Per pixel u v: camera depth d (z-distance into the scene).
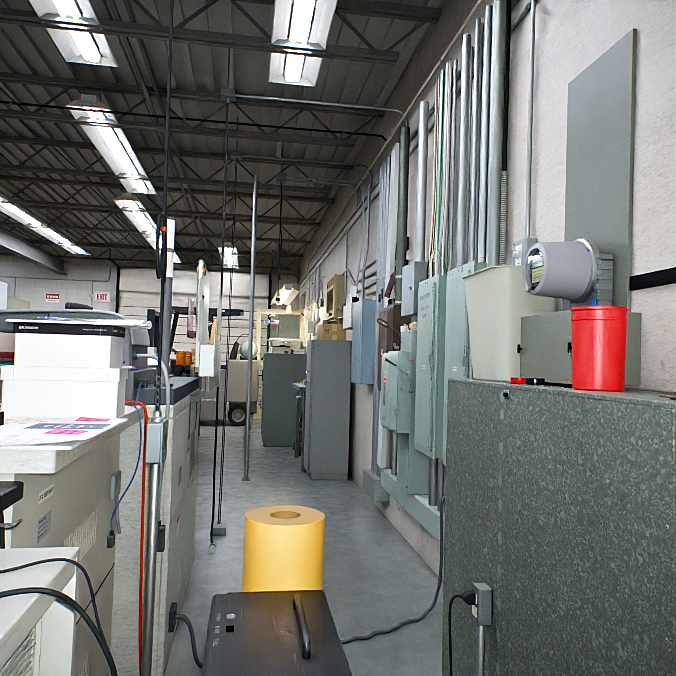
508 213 2.605
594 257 1.815
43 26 3.468
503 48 2.584
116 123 4.884
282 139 5.106
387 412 3.542
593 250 1.826
